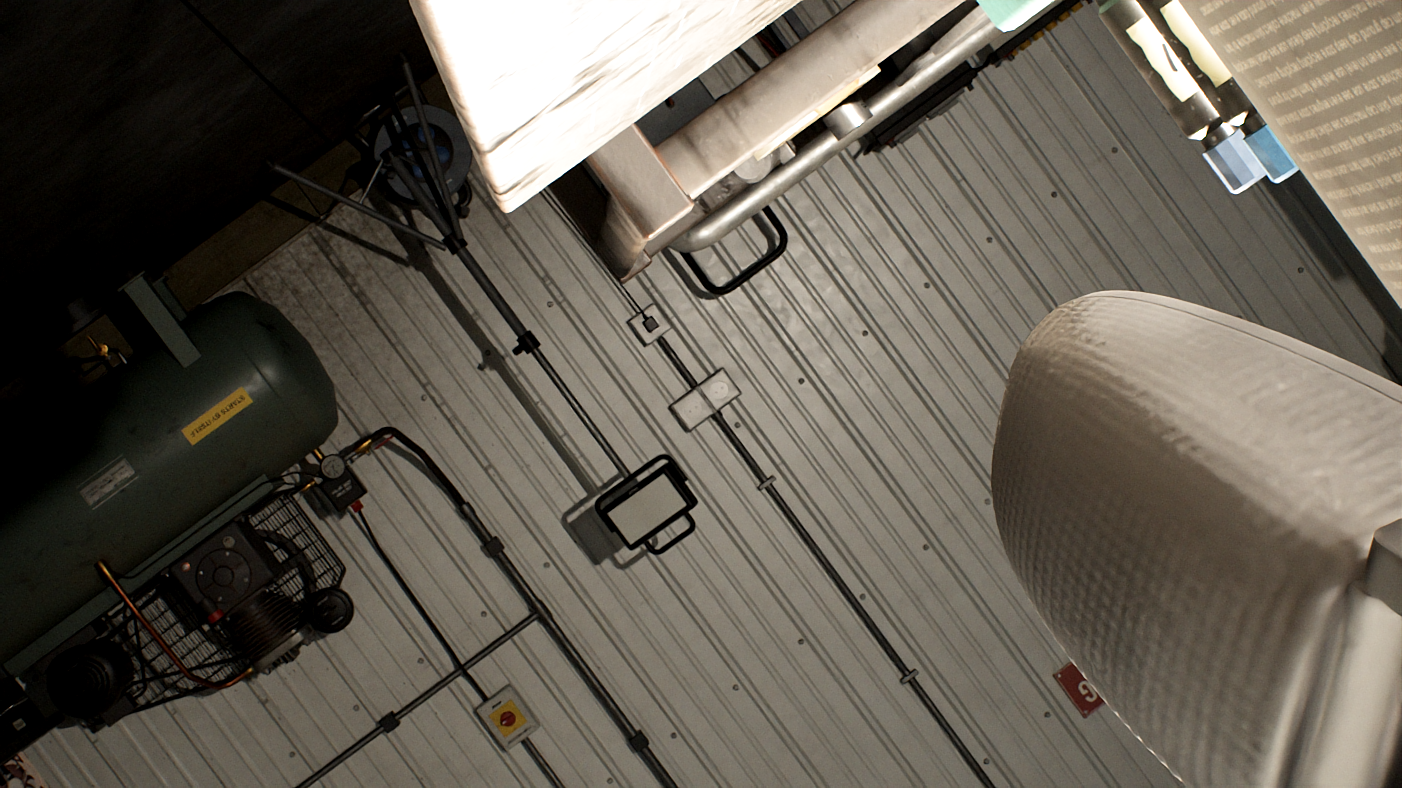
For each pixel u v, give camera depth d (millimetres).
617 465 7755
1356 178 438
